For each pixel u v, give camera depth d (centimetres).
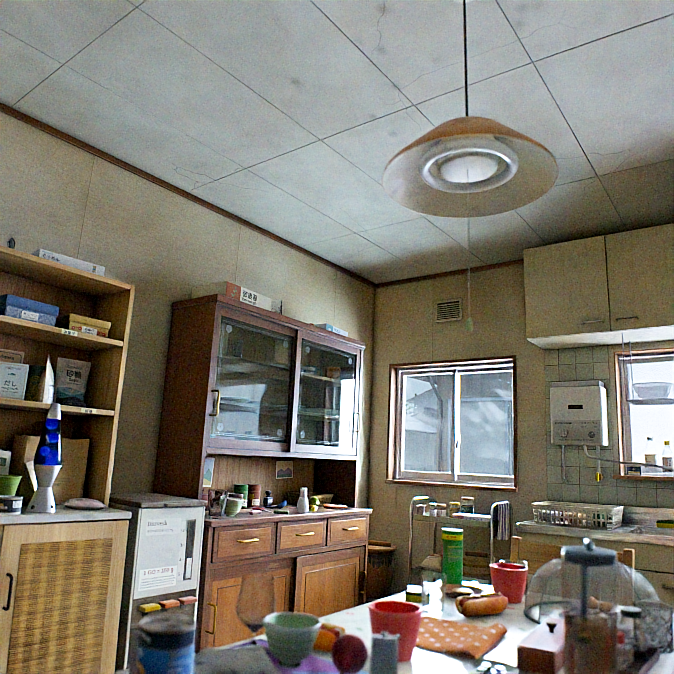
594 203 279.5
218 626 233.4
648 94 193.9
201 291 277.6
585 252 303.8
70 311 234.5
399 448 399.5
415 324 403.0
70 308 234.6
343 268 397.3
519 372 349.6
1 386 190.9
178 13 168.9
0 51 187.2
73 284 226.0
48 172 232.6
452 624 130.5
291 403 296.8
